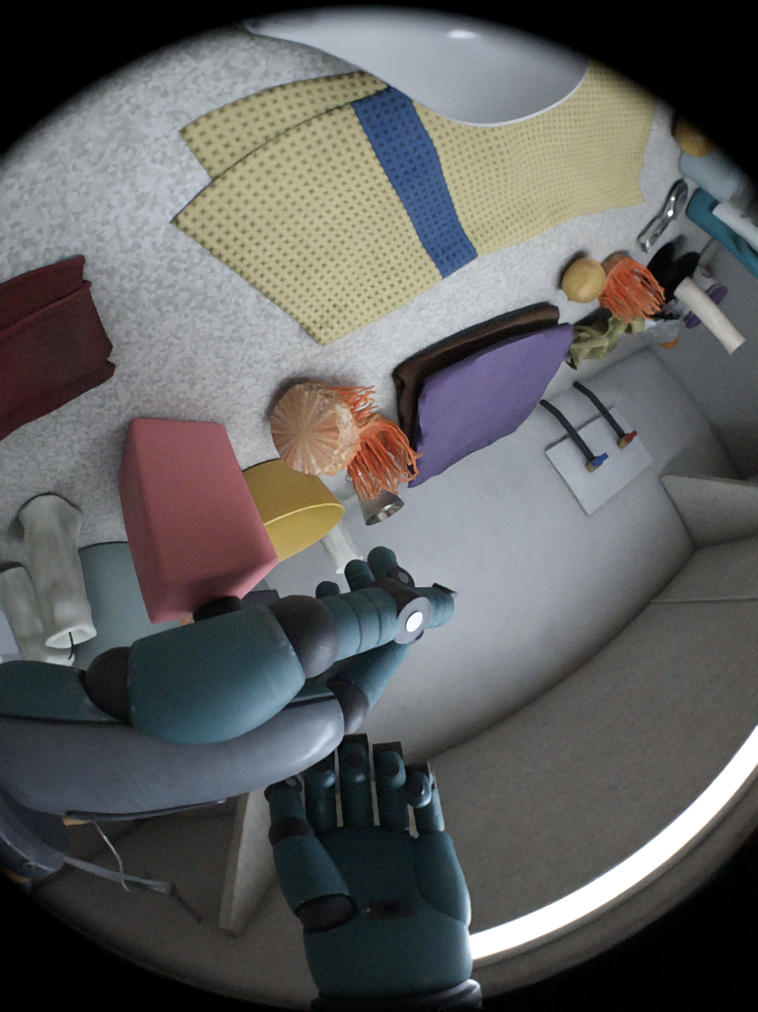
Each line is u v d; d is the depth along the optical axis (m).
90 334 0.092
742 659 0.154
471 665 0.484
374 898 0.061
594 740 0.254
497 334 0.258
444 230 0.146
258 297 0.147
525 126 0.071
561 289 0.248
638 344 0.531
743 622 0.191
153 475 0.158
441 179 0.108
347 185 0.101
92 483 0.189
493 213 0.139
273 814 0.103
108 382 0.135
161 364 0.150
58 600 0.141
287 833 0.088
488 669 0.477
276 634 0.063
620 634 0.439
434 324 0.238
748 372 0.314
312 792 0.119
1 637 0.365
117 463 0.191
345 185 0.100
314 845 0.084
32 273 0.055
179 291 0.117
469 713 0.461
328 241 0.130
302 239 0.123
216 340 0.158
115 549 0.262
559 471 0.536
